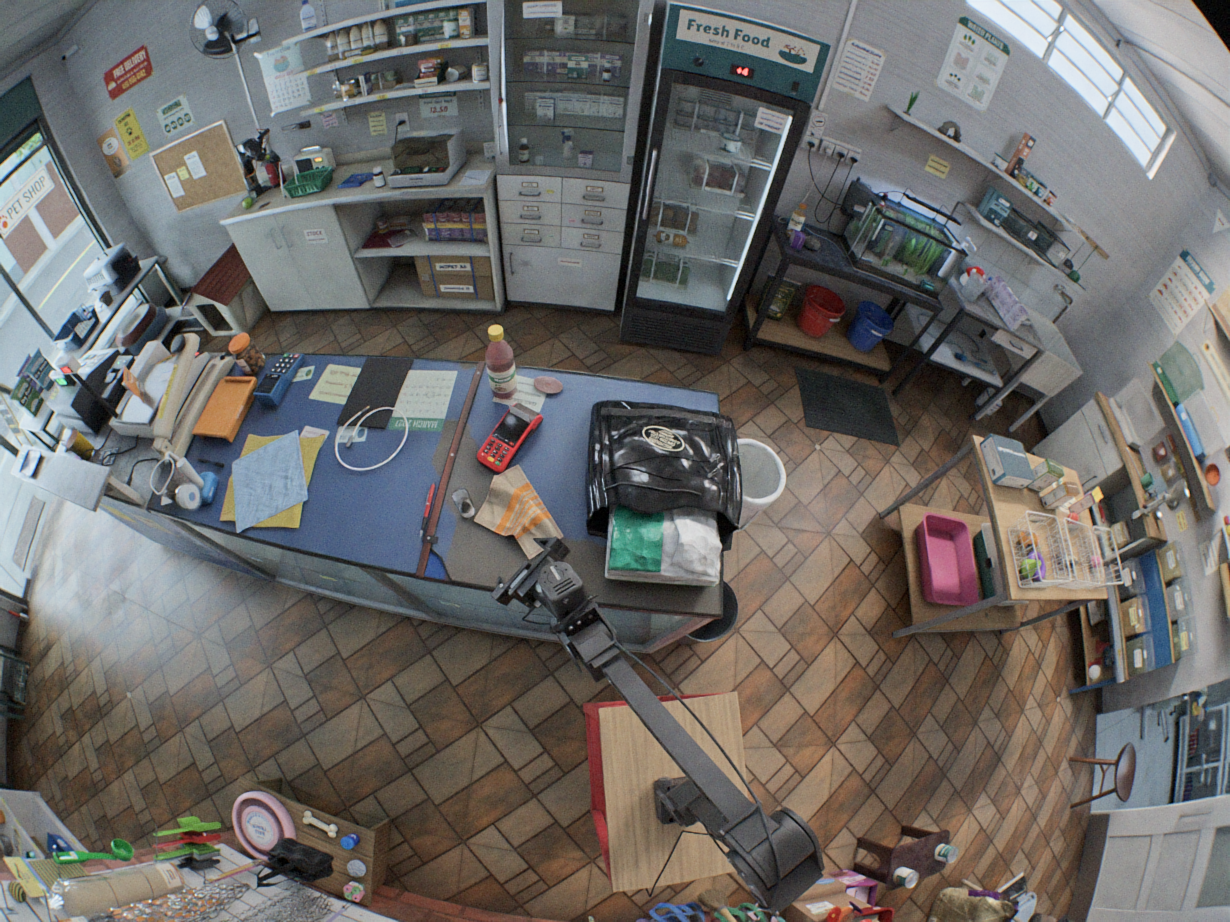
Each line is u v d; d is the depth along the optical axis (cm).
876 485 215.6
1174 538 108.1
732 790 40.6
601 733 87.1
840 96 132.9
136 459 97.5
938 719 158.3
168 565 169.9
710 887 128.2
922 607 167.8
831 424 231.1
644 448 95.4
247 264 204.0
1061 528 114.8
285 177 188.8
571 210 190.3
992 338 181.2
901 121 132.0
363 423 106.4
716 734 87.6
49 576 149.8
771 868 31.0
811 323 234.4
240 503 94.1
